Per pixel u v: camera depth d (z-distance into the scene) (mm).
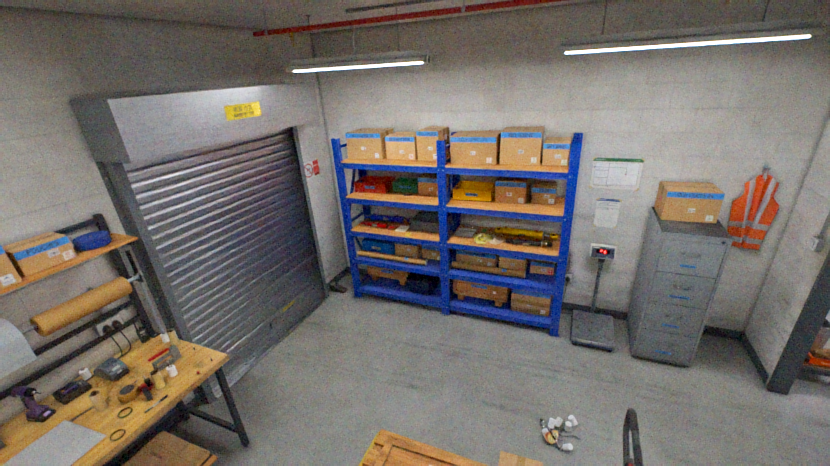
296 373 3615
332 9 2677
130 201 2548
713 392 3142
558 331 3958
